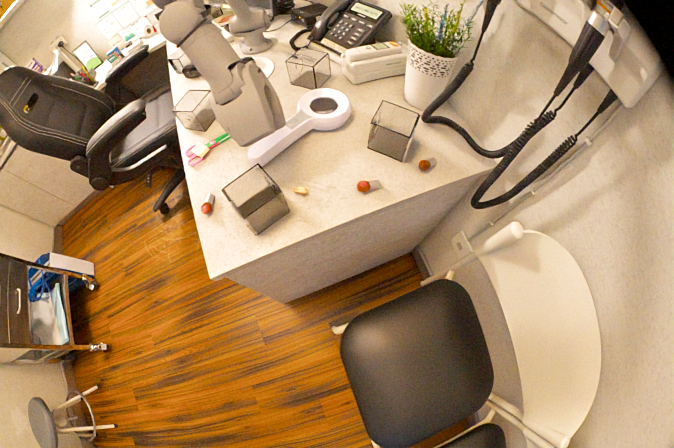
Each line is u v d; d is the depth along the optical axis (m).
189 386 1.186
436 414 0.522
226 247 0.467
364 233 0.578
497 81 0.252
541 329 0.316
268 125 0.321
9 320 0.733
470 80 0.316
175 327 1.263
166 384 1.216
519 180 0.332
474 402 0.507
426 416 0.526
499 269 0.404
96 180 0.750
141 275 1.377
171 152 0.861
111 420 1.256
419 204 0.507
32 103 0.532
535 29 0.098
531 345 0.345
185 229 1.361
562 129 0.172
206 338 1.213
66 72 0.829
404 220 0.585
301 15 0.533
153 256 1.380
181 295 1.288
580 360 0.217
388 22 0.407
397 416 0.548
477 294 0.650
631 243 0.100
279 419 1.064
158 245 1.386
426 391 0.537
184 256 1.328
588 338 0.206
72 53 0.792
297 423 1.044
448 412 0.517
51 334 1.125
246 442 1.072
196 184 0.514
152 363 1.256
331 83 0.498
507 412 0.458
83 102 0.742
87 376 1.358
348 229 0.515
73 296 1.513
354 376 0.620
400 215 0.538
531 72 0.167
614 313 0.150
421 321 0.582
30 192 1.168
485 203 0.422
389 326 0.602
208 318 1.230
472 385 0.514
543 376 0.307
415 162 0.418
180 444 1.136
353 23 0.423
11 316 0.752
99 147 0.619
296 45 0.560
